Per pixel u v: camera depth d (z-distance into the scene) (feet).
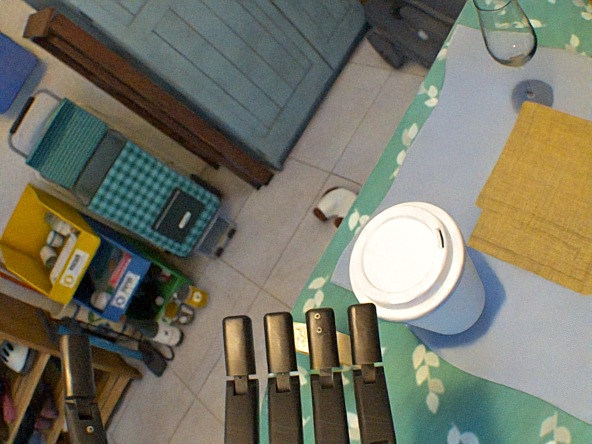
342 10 6.117
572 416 1.091
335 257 1.792
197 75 5.110
